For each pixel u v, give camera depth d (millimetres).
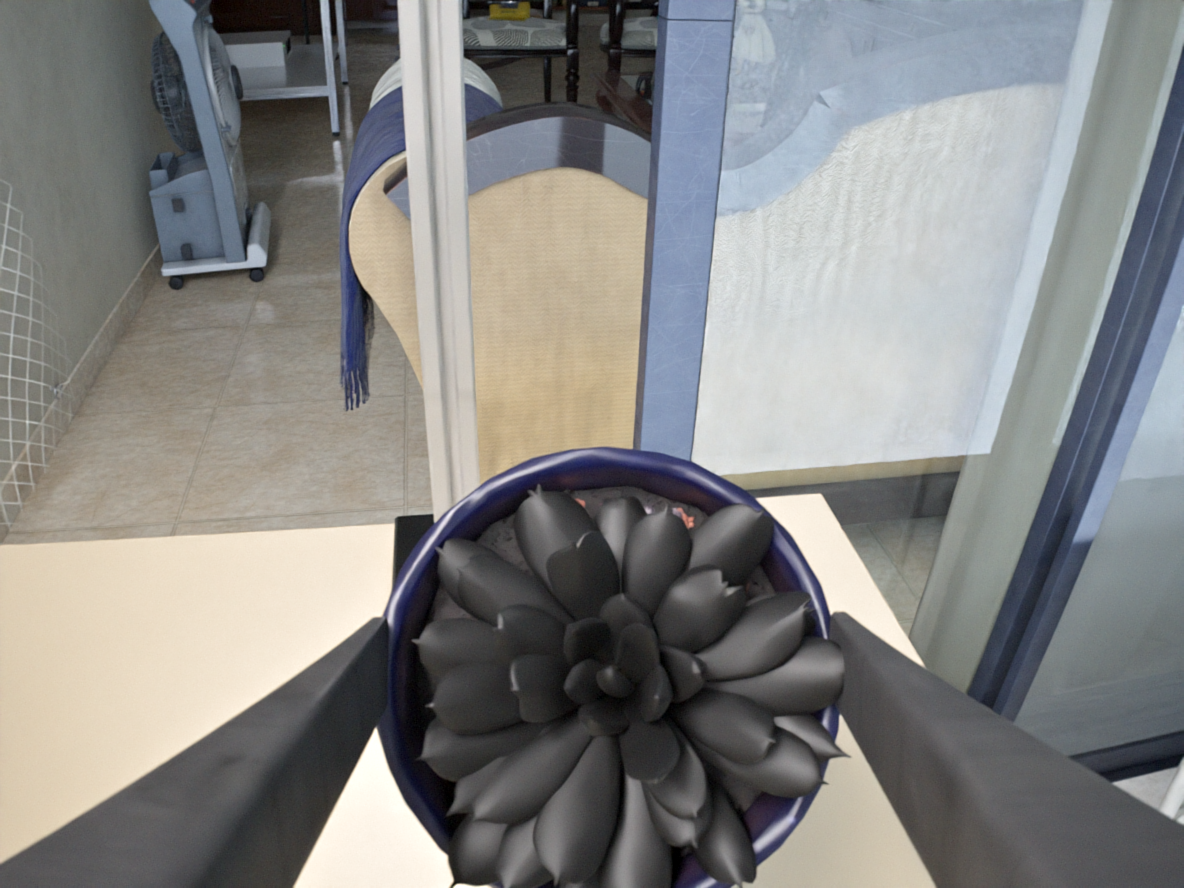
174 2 2108
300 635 368
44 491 1672
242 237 2495
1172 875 88
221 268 2491
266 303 2437
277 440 1855
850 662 171
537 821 173
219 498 1677
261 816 115
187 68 2197
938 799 123
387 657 188
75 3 1981
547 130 924
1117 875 89
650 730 169
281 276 2601
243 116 4352
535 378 1121
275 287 2532
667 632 183
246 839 110
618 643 184
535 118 915
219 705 334
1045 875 93
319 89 3882
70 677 340
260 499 1680
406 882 276
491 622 187
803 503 458
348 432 1890
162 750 314
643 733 169
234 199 2405
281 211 3101
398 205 947
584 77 5319
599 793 176
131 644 358
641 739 167
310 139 3959
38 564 396
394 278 1034
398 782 182
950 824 118
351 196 991
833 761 321
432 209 311
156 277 2562
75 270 1975
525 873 169
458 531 197
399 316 1060
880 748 151
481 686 175
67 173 1940
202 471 1751
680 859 191
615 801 177
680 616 181
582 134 933
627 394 1160
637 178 974
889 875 281
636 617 180
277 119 4293
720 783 194
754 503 196
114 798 110
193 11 2132
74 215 1978
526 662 173
